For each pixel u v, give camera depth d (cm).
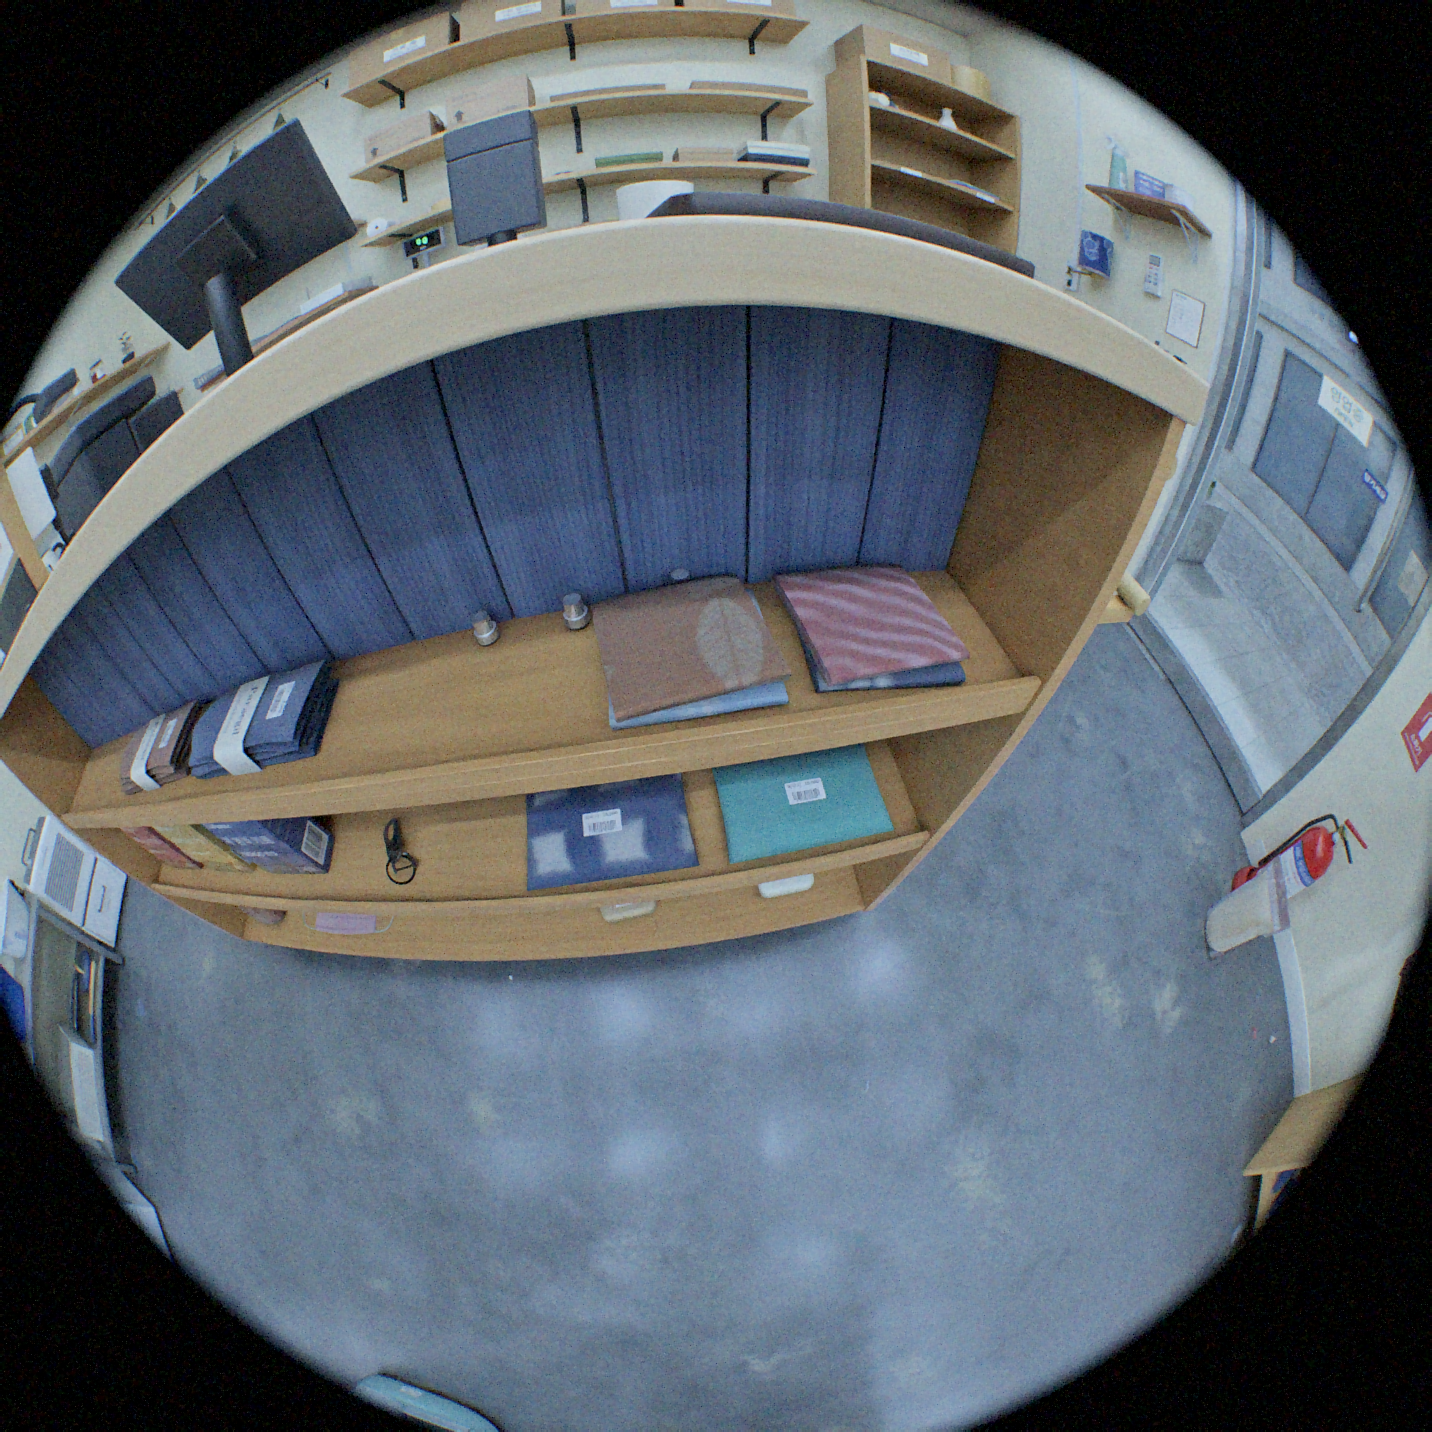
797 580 34.5
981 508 32.2
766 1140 57.9
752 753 29.9
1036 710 31.4
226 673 33.0
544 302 9.3
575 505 30.7
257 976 68.7
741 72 55.1
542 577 34.9
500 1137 57.0
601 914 75.0
